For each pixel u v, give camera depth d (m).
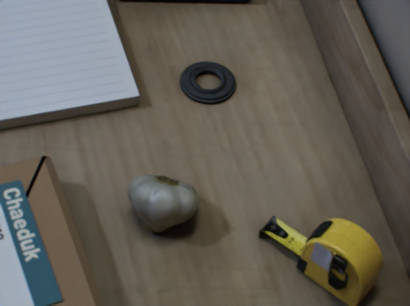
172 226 0.683
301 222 0.694
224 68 0.777
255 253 0.674
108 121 0.739
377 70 0.699
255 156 0.729
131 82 0.750
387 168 0.687
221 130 0.743
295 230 0.677
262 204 0.702
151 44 0.795
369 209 0.707
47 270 0.611
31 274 0.608
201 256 0.669
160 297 0.646
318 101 0.770
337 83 0.771
